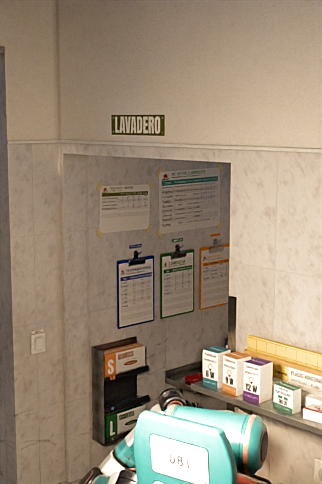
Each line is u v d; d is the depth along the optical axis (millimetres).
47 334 3363
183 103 2722
